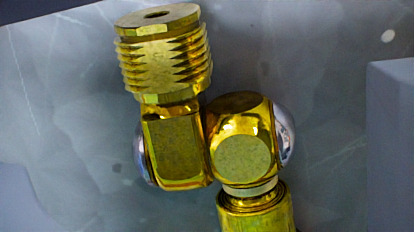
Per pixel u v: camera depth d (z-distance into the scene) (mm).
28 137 179
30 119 177
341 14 159
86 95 173
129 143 179
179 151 154
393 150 116
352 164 179
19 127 178
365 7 158
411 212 113
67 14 162
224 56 166
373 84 127
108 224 192
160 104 151
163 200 187
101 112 175
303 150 177
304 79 167
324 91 169
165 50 145
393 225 122
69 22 163
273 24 161
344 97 169
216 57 166
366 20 160
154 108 152
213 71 168
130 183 185
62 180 186
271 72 167
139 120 163
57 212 191
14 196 81
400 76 109
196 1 159
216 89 170
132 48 146
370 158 137
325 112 172
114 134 178
